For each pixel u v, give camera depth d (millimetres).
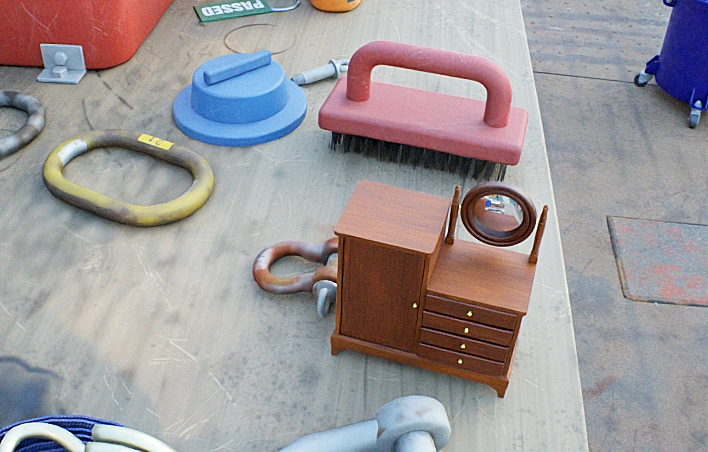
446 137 548
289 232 519
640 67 2593
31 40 663
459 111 571
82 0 634
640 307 1690
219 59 633
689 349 1594
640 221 1922
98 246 501
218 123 599
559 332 457
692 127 2289
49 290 467
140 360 428
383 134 561
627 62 2616
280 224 525
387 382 425
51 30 655
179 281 479
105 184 553
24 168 565
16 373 415
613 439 1413
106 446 277
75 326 445
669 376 1536
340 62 682
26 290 466
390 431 362
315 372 428
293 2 808
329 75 673
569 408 414
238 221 526
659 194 2023
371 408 410
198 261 494
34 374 416
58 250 496
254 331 450
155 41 730
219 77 598
